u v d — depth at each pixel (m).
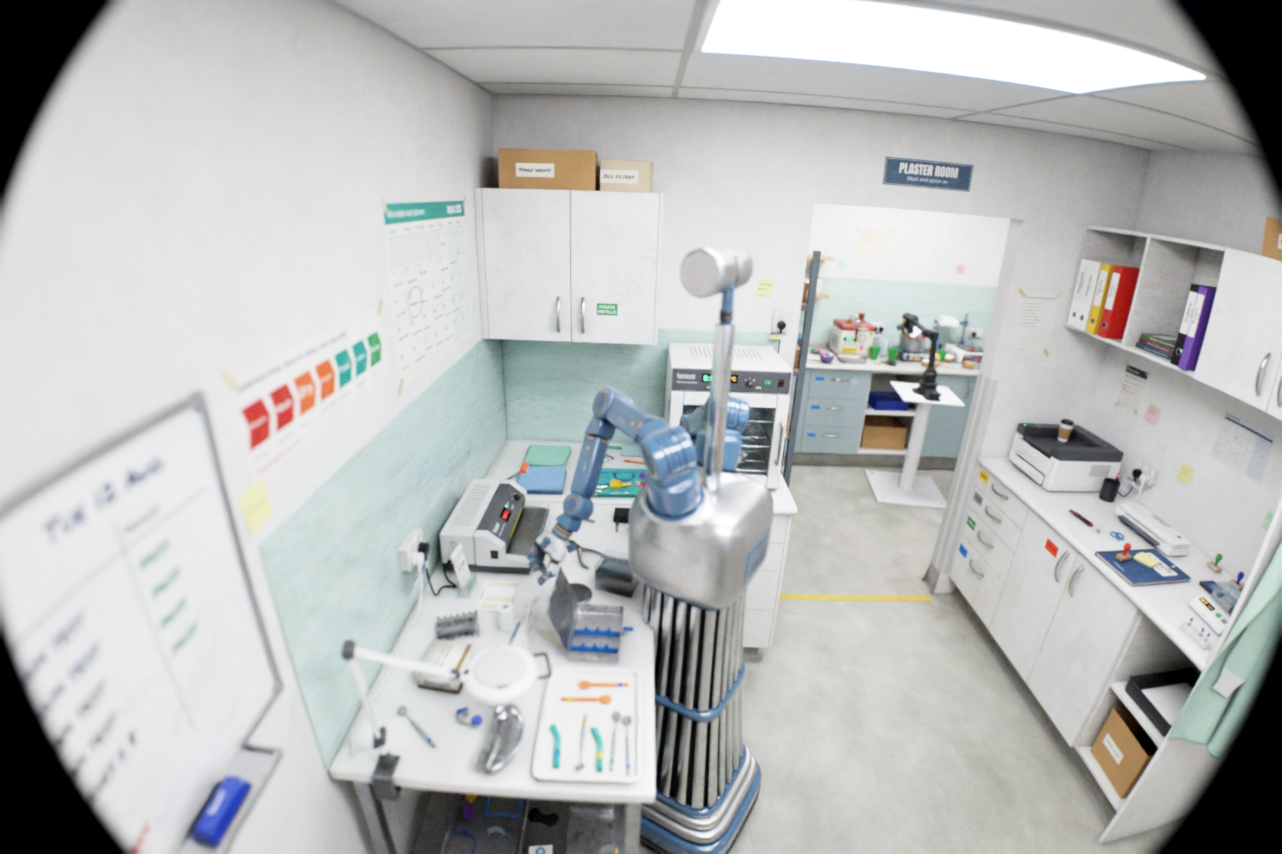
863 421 4.723
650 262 2.355
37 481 0.553
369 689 1.474
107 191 0.643
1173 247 2.180
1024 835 1.918
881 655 2.847
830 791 2.144
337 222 1.251
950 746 2.325
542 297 2.410
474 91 2.182
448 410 2.059
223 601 0.898
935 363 4.575
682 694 1.757
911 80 1.745
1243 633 1.431
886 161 2.502
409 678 1.504
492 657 1.266
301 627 1.145
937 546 3.319
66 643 0.584
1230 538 2.002
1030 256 2.635
